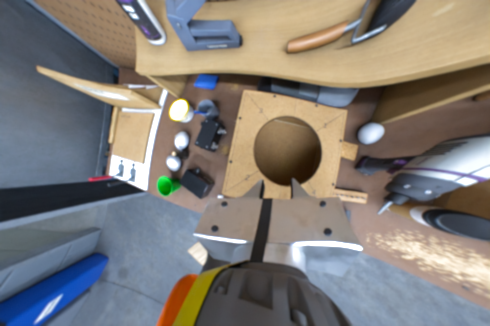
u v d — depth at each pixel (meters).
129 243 1.888
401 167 0.379
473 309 1.169
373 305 1.254
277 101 0.384
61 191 1.237
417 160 0.350
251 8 0.346
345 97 0.452
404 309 1.221
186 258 1.667
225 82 0.643
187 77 0.679
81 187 1.354
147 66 0.424
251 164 0.402
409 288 1.207
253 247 0.096
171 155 0.651
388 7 0.268
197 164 0.673
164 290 1.757
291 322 0.051
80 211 2.085
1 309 1.601
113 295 1.928
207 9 0.374
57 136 0.711
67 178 0.761
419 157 0.353
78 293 1.863
